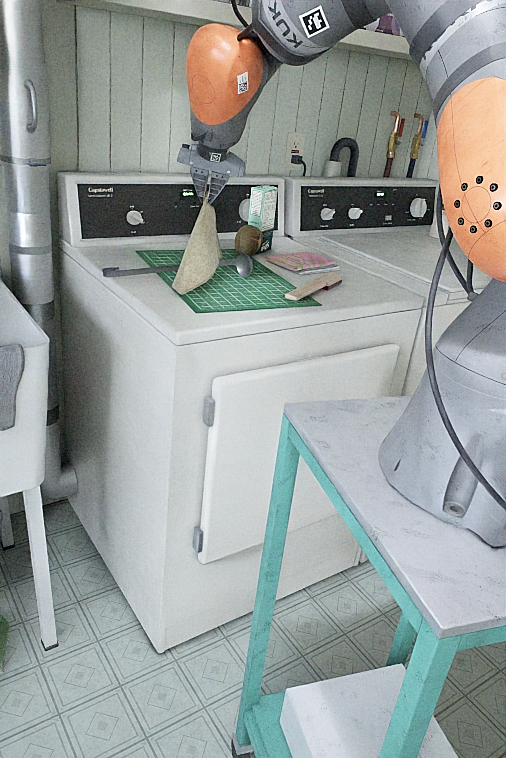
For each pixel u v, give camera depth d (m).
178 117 1.730
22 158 1.409
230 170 1.195
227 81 0.997
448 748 1.099
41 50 1.355
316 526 1.681
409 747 0.671
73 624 1.634
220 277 1.465
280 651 1.630
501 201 0.578
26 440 1.236
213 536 1.404
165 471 1.303
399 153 2.252
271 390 1.303
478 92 0.621
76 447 1.840
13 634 1.586
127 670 1.529
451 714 1.519
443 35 0.671
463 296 1.597
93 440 1.687
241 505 1.412
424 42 0.693
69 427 1.866
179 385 1.202
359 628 1.728
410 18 0.705
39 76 1.359
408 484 0.759
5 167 1.437
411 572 0.647
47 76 1.502
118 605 1.707
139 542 1.517
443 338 0.750
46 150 1.441
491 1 0.645
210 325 1.192
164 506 1.341
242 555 1.552
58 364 1.848
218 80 0.999
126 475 1.512
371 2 0.840
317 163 2.066
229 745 1.387
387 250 1.854
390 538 0.692
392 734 0.682
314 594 1.824
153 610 1.517
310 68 1.896
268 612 1.128
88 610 1.681
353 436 0.885
